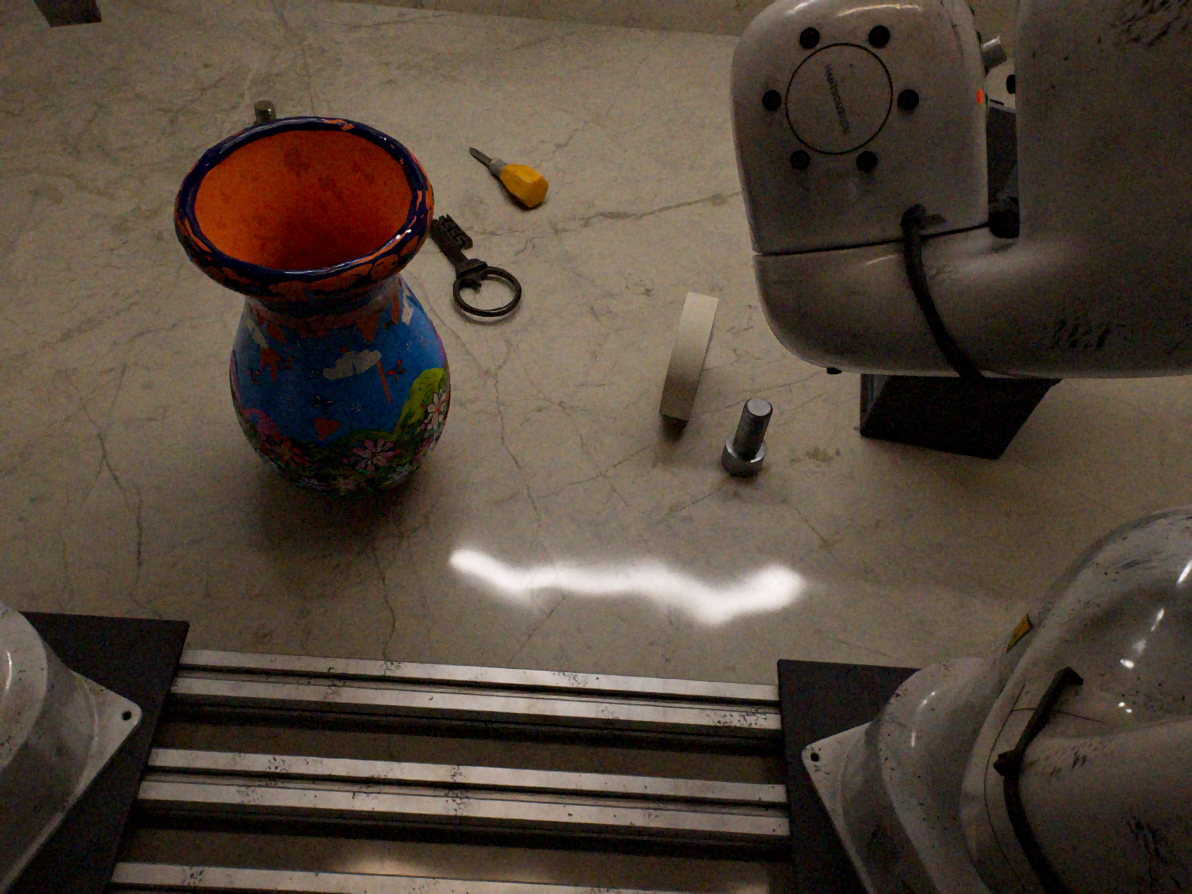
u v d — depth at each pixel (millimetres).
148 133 921
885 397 729
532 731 605
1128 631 323
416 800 552
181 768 555
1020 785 287
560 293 836
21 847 508
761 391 787
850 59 281
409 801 552
